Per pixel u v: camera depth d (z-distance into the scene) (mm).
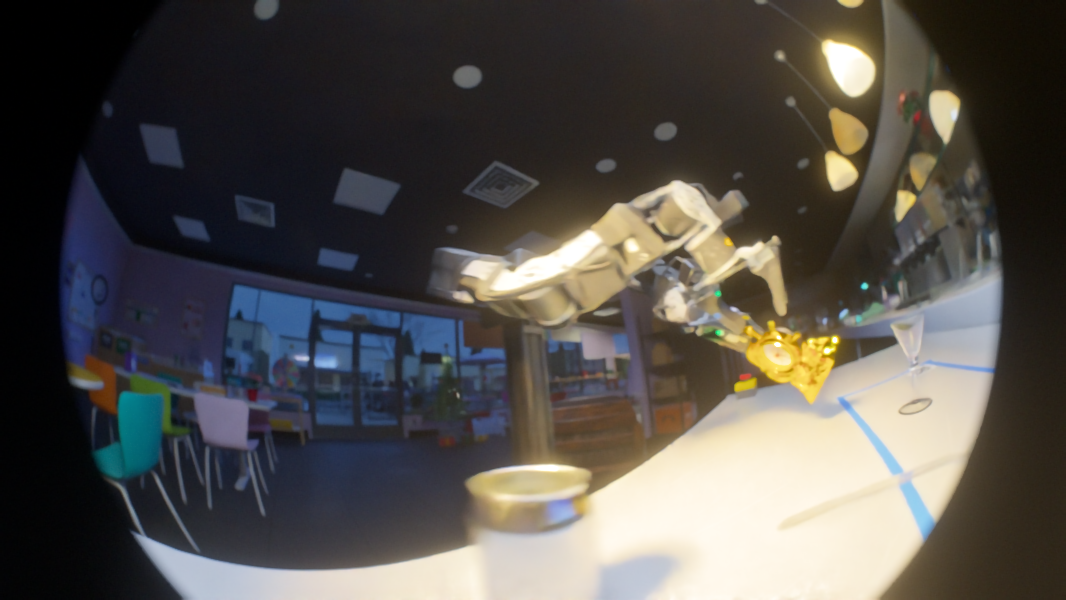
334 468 2304
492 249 4270
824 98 1400
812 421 307
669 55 1486
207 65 678
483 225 3621
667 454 436
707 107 1913
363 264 4242
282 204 2485
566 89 1845
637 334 3307
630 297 3452
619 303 7949
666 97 1873
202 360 2522
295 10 760
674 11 1129
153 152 867
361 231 3354
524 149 2448
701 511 201
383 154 2238
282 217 2697
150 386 566
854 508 71
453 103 1874
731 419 550
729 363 3616
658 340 3686
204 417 856
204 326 2699
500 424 5198
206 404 892
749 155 2431
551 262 363
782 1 731
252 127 1439
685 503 231
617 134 2308
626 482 345
